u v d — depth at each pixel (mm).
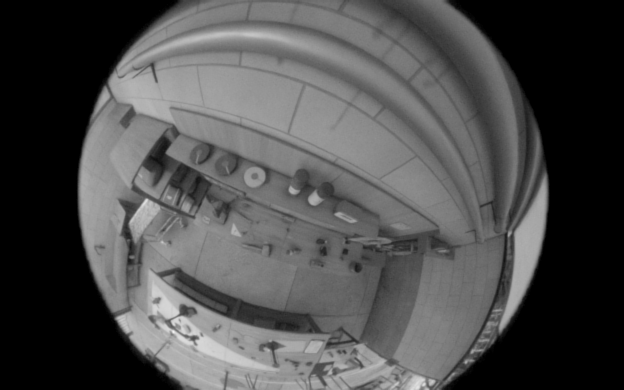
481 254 700
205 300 1105
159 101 296
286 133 480
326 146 493
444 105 184
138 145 325
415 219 776
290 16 104
